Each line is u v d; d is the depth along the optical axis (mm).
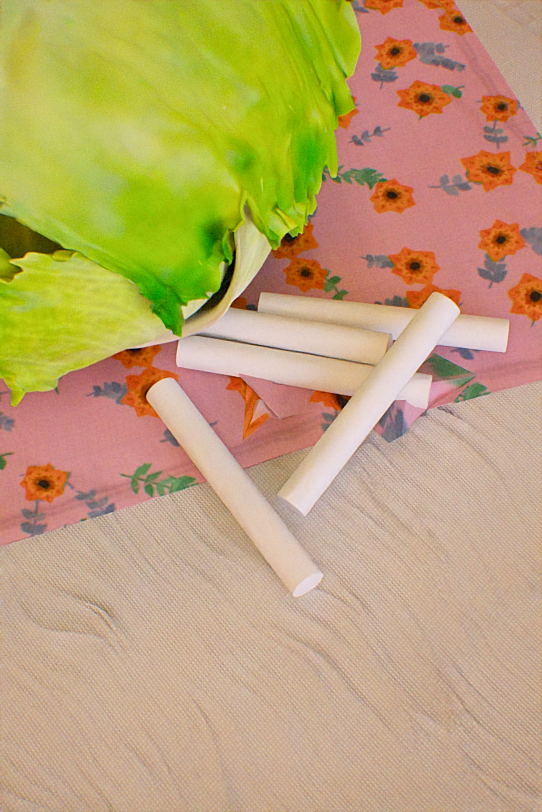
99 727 386
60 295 347
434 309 425
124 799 375
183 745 383
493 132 497
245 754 381
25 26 329
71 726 387
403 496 422
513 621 399
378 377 421
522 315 455
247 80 348
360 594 405
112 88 331
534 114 502
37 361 366
